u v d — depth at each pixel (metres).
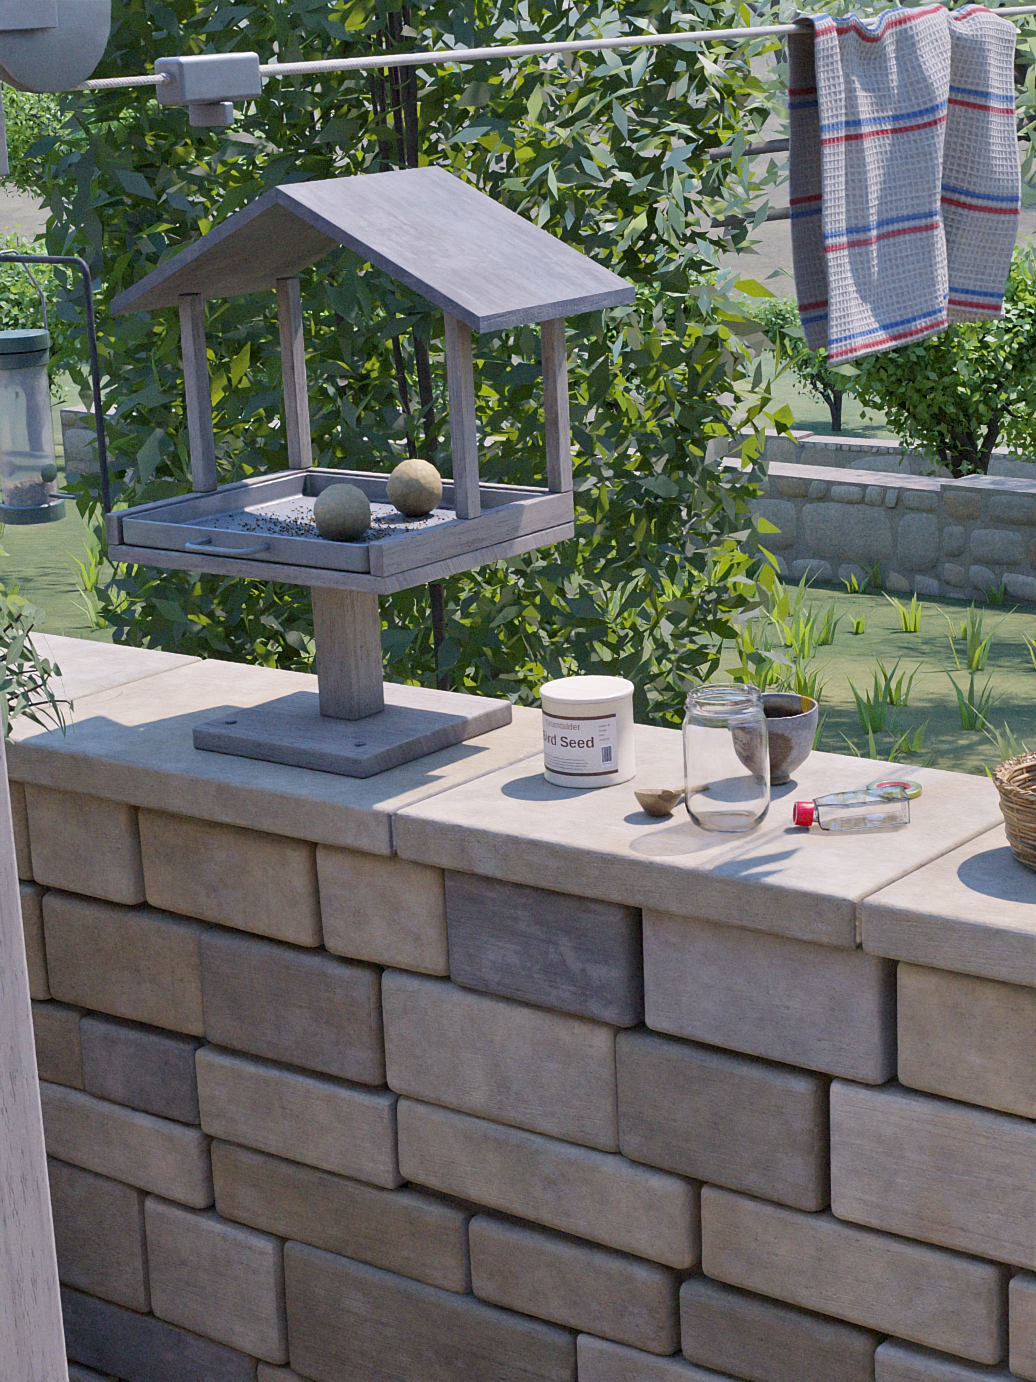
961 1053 2.268
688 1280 2.533
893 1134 2.329
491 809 2.577
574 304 2.661
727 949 2.397
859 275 2.239
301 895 2.722
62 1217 3.084
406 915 2.631
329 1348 2.838
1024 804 2.278
